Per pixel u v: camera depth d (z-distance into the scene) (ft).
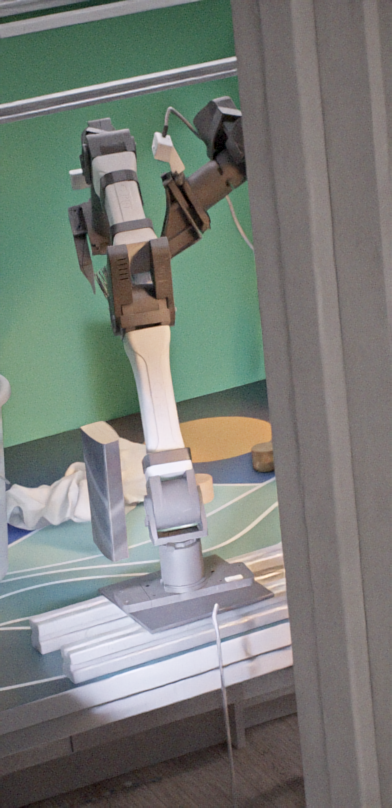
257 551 10.853
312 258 2.813
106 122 11.170
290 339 2.923
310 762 3.224
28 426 13.480
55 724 9.978
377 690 2.958
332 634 2.980
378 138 2.666
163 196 13.557
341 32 2.689
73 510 12.053
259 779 14.637
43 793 14.764
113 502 11.303
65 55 13.121
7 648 10.484
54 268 13.352
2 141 13.062
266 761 14.872
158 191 13.536
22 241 13.234
